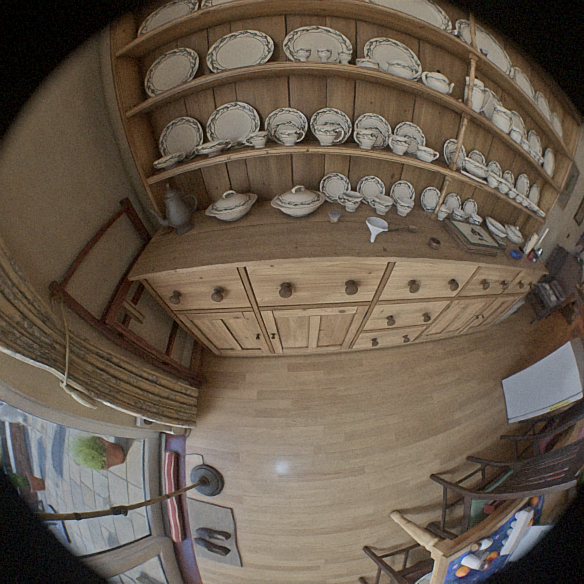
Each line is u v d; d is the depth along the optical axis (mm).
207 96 397
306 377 1295
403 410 1102
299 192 684
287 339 1167
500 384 1050
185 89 278
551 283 1112
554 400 383
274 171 734
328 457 959
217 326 984
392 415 1091
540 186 446
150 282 664
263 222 729
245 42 211
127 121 288
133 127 336
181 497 699
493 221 788
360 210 785
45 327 215
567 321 1211
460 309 1001
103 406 463
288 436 1053
